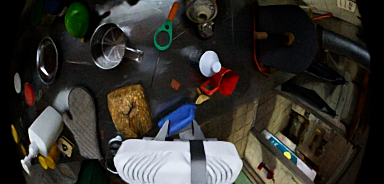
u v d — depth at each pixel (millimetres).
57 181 511
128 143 70
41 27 133
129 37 324
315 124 2548
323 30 206
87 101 297
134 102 330
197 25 384
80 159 353
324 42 213
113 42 299
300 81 1100
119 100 309
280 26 356
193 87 468
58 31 192
